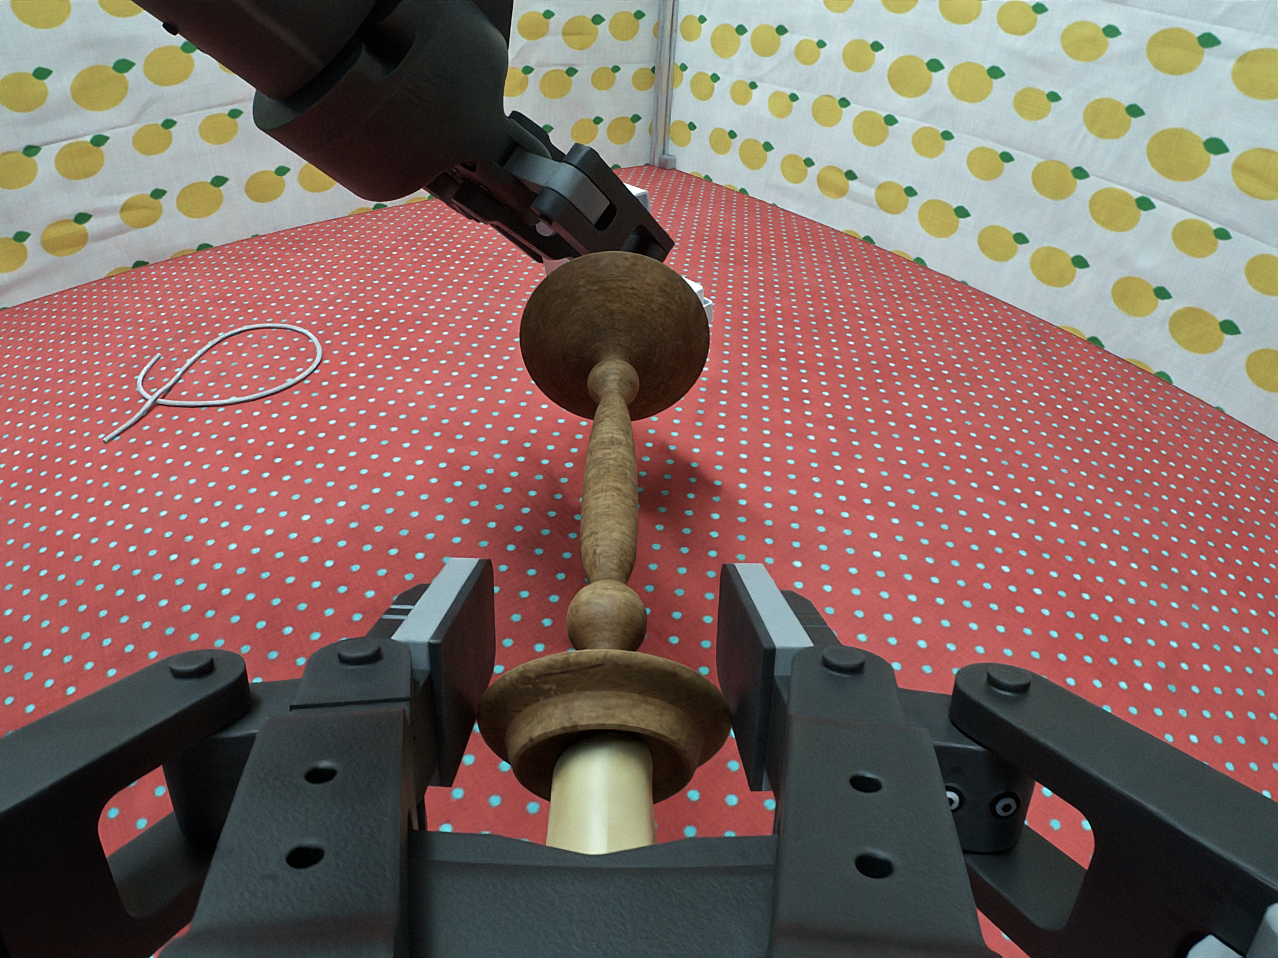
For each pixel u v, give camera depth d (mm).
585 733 100
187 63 562
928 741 53
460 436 422
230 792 67
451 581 104
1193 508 405
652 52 880
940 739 71
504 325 543
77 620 288
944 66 605
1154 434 475
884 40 643
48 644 275
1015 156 588
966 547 366
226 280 605
